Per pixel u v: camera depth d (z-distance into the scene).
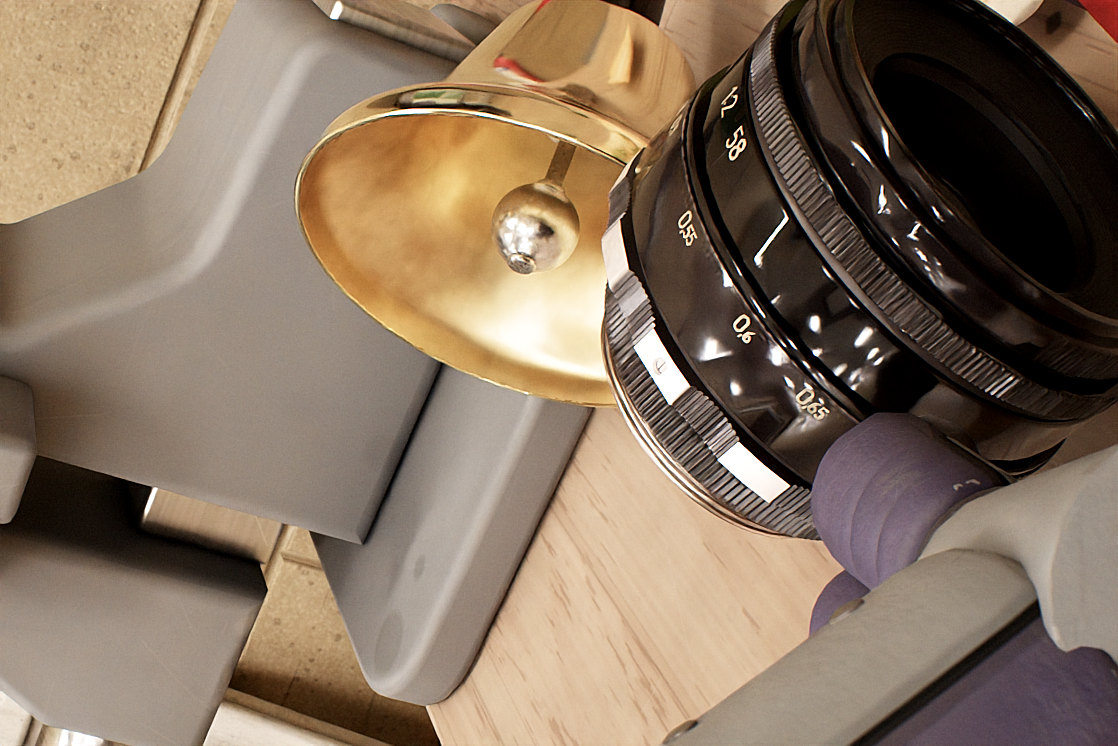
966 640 0.081
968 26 0.200
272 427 0.373
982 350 0.169
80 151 1.350
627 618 0.300
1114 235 0.192
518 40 0.280
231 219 0.353
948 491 0.136
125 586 0.387
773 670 0.088
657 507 0.300
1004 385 0.172
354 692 1.602
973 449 0.148
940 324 0.169
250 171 0.349
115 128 1.346
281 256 0.357
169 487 0.377
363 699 1.607
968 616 0.082
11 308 0.367
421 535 0.363
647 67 0.277
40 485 0.405
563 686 0.315
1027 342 0.169
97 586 0.386
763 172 0.179
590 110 0.253
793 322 0.180
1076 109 0.200
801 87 0.177
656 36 0.284
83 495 0.409
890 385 0.177
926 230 0.166
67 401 0.364
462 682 0.357
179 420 0.370
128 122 1.345
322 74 0.342
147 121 1.347
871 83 0.184
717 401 0.190
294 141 0.347
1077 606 0.081
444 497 0.356
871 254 0.170
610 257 0.201
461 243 0.316
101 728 0.402
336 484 0.381
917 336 0.171
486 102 0.253
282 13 0.366
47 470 0.414
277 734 1.495
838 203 0.171
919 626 0.083
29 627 0.388
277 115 0.345
